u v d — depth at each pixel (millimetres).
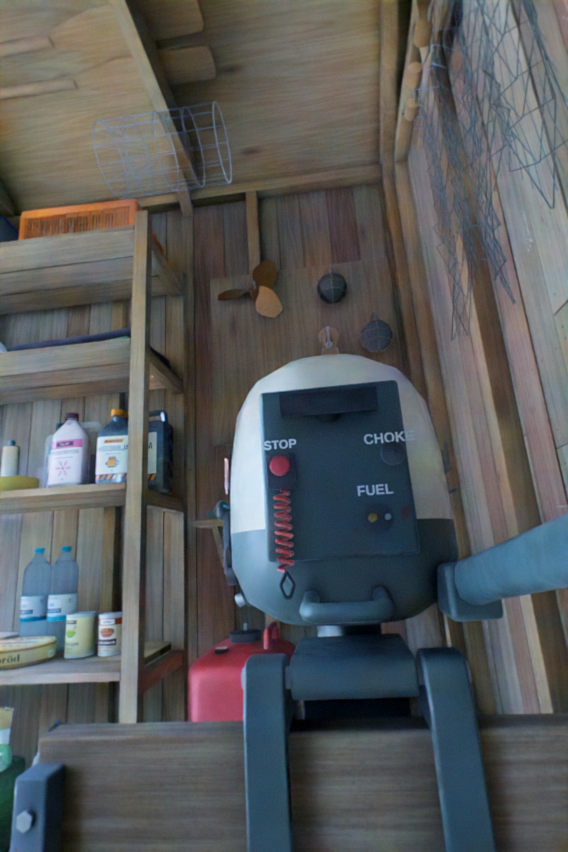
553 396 852
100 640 1409
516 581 263
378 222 1962
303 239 1986
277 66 1801
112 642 1402
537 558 229
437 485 468
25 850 399
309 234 1989
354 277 1838
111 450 1415
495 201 1032
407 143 1832
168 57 1645
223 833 410
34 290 1849
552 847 379
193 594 1658
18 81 1845
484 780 372
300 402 412
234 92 1860
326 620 357
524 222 904
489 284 1098
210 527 1588
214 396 1779
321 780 411
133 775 431
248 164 2037
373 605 356
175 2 1483
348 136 1959
